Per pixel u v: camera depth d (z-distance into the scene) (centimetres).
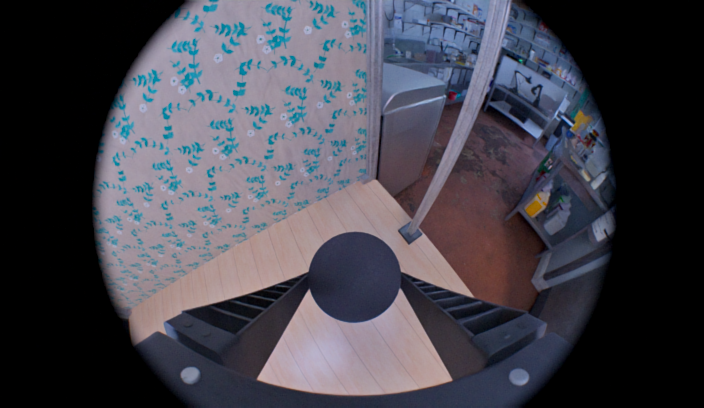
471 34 160.9
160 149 18.6
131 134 12.2
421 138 108.0
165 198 24.9
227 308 6.8
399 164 114.1
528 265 102.7
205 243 41.8
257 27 15.9
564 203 82.2
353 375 30.1
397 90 69.3
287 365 31.2
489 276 105.0
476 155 186.1
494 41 9.1
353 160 55.3
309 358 32.8
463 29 153.0
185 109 18.2
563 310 43.6
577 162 51.2
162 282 36.9
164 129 17.2
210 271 45.6
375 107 40.0
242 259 48.8
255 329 5.5
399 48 171.4
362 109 41.8
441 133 212.4
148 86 10.4
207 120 22.5
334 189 61.1
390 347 34.2
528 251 110.1
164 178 22.4
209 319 5.5
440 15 143.7
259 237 53.4
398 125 83.3
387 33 152.1
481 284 102.7
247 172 36.5
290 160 41.8
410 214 142.0
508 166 175.5
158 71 10.2
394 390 26.9
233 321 5.6
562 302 49.1
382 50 28.0
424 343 33.8
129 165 14.4
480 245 120.8
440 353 6.0
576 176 52.0
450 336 5.6
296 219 57.0
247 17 13.6
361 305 12.6
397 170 118.5
